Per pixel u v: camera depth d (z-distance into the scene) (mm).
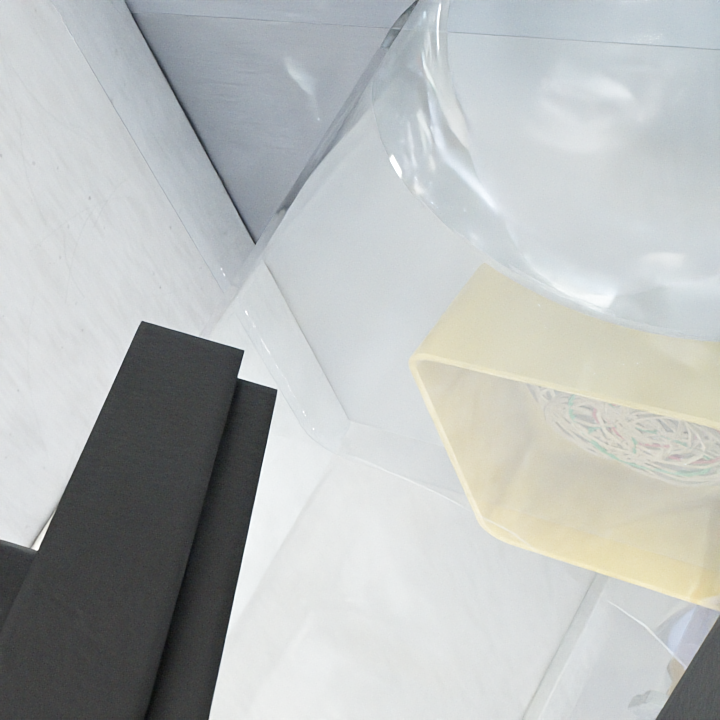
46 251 443
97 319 472
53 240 444
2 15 401
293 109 440
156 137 469
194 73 453
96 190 453
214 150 489
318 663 691
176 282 500
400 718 790
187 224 495
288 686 673
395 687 772
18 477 464
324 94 424
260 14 407
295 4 394
